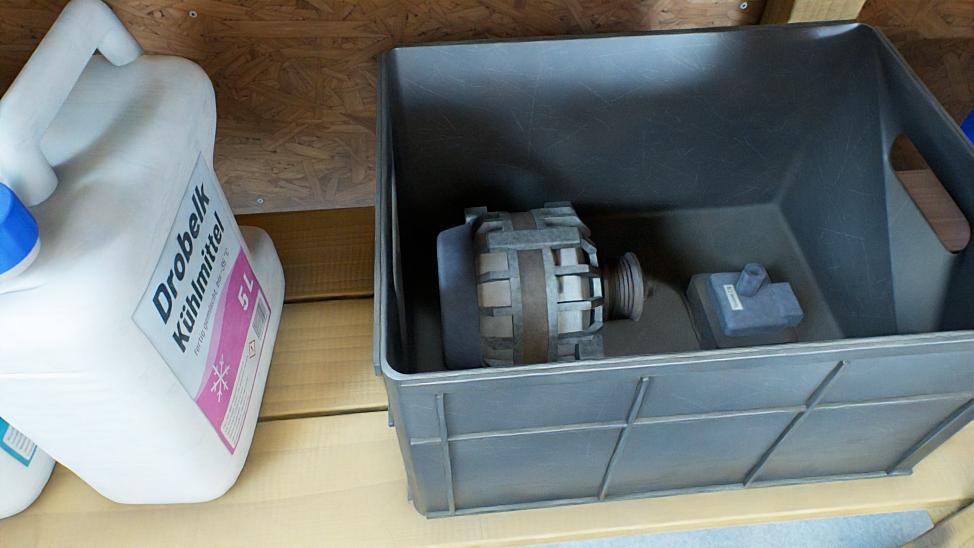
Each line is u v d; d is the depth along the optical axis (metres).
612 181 0.674
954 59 0.895
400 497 0.533
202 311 0.454
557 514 0.526
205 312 0.459
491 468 0.454
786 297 0.589
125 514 0.524
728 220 0.712
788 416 0.434
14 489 0.504
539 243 0.499
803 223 0.677
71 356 0.354
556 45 0.545
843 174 0.605
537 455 0.445
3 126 0.349
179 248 0.421
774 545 0.727
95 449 0.443
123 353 0.372
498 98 0.581
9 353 0.349
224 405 0.494
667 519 0.525
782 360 0.367
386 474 0.545
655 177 0.676
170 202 0.411
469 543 0.513
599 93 0.587
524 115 0.598
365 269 0.675
